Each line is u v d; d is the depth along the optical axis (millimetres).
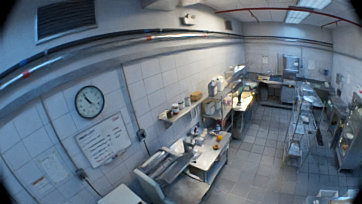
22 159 503
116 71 1286
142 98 1604
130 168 1553
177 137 2239
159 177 1442
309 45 3288
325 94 3438
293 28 3451
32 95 605
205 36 2394
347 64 1673
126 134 1469
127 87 1393
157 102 1802
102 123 1224
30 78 592
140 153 1667
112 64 1189
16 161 435
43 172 679
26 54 510
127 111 1461
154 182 1270
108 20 1077
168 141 2075
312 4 1127
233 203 1764
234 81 4135
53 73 773
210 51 2743
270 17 3263
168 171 1492
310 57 3451
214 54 2901
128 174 1531
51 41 685
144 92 1615
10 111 419
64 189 839
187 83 2258
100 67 1096
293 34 3564
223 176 2360
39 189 588
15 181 355
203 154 1976
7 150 364
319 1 880
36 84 651
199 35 2230
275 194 1639
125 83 1376
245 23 4606
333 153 1685
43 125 732
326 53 2866
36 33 523
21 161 488
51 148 789
